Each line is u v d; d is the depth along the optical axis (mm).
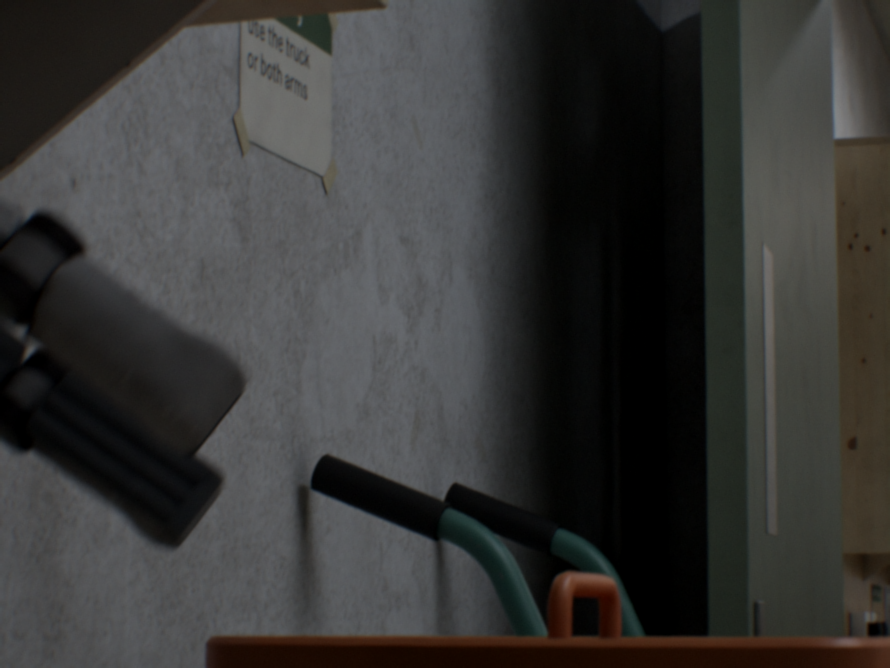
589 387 2688
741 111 2107
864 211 4840
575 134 2664
